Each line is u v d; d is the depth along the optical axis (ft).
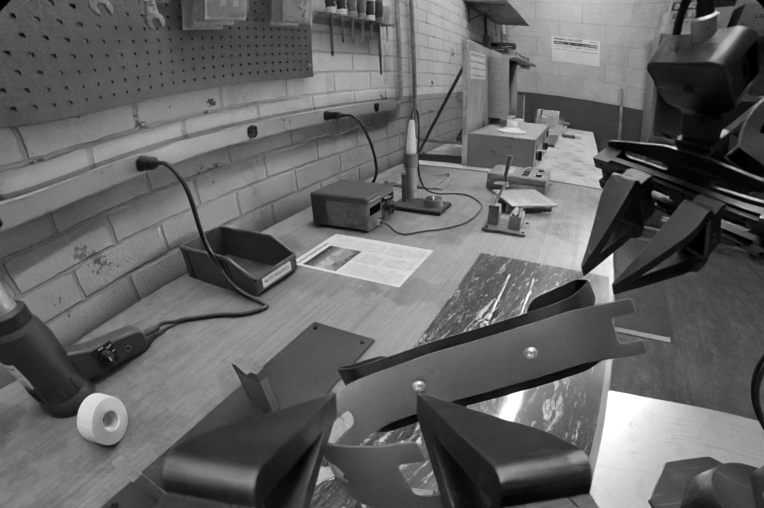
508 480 0.193
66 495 0.917
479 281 2.200
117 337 1.511
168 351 1.683
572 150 6.048
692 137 0.618
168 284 2.272
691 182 0.657
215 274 2.181
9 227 1.270
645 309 6.222
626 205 0.693
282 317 1.946
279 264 2.179
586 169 4.771
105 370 1.448
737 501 1.079
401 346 1.724
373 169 4.522
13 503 0.887
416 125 5.073
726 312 5.873
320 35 2.974
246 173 2.808
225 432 0.257
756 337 5.103
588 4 7.500
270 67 2.516
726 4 5.606
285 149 3.115
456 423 0.307
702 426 1.638
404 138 5.038
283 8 2.062
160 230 2.251
